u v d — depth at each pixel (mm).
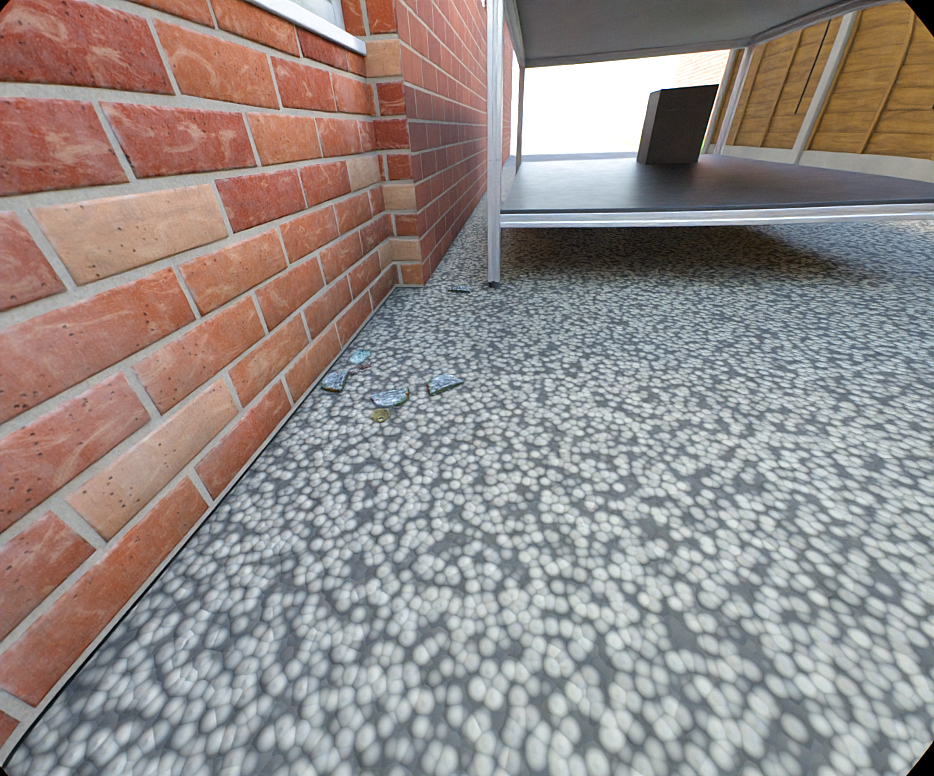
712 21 1691
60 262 346
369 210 1011
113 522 397
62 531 355
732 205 997
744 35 2042
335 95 810
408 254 1197
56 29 336
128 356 405
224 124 517
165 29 435
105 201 378
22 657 332
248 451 589
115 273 389
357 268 951
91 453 373
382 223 1107
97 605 387
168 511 457
